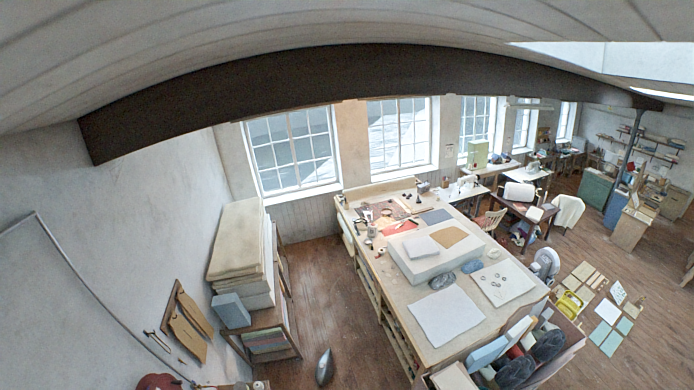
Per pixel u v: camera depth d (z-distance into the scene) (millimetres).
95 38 201
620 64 865
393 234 3080
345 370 2294
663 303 1619
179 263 1611
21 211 397
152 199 1405
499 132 4892
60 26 132
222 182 3351
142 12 203
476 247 2385
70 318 505
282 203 4071
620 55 841
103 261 793
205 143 2814
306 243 4506
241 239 2365
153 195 1427
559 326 1628
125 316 831
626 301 1937
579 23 310
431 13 474
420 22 581
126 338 776
